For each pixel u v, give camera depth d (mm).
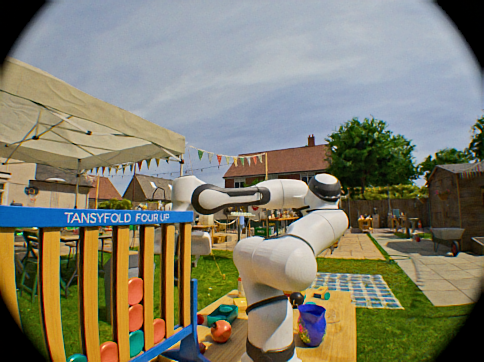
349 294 1671
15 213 273
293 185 814
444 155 7925
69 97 2070
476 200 4690
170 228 563
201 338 781
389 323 1918
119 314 413
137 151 4155
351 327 829
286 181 826
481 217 4588
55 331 302
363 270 3926
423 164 8588
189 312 601
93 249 382
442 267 3631
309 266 464
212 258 5280
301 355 668
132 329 441
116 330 420
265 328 499
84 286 360
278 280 470
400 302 2373
